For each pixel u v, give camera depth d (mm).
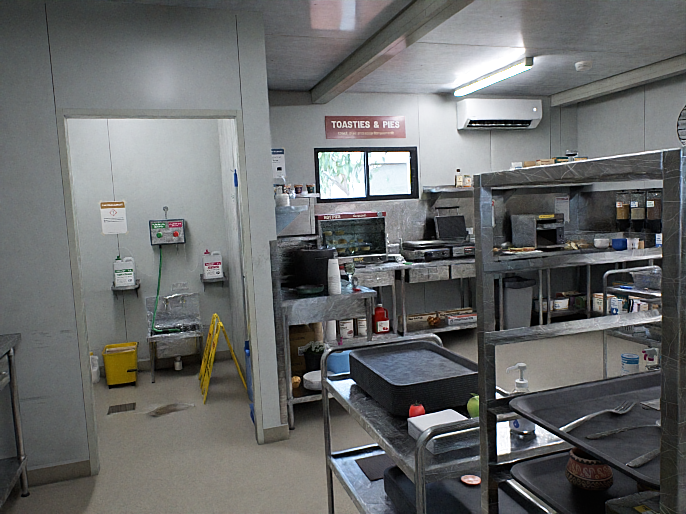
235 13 3168
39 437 3012
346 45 3986
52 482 3049
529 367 4693
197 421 3849
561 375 4444
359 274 5032
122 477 3077
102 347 5036
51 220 2947
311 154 5524
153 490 2914
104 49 2965
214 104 3170
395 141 5804
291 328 4371
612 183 6095
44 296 2965
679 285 599
